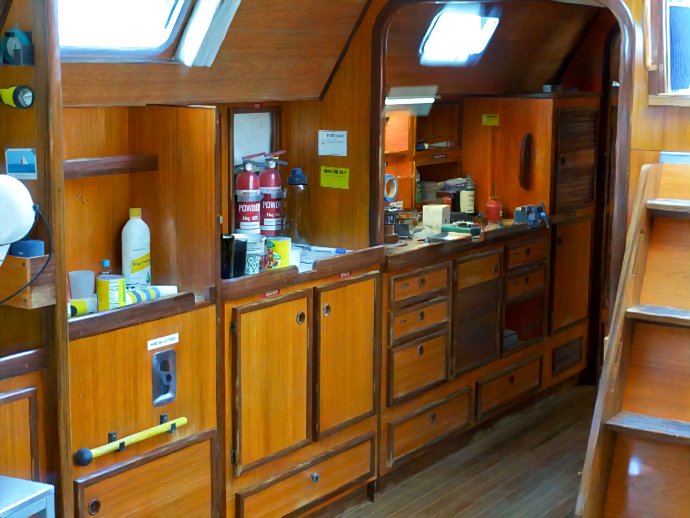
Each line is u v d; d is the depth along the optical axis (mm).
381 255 4053
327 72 4069
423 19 4344
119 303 3109
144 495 3174
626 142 3536
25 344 2903
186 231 3398
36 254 2758
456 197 5088
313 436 3838
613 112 5672
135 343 3105
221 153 3978
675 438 3136
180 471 3289
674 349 3311
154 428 3158
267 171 4140
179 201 3398
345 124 4091
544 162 5218
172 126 3375
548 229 5204
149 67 3327
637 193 3343
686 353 3291
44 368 2850
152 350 3163
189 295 3267
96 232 3404
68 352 2855
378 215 4057
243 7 3479
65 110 3260
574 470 4586
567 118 5288
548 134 5190
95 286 3423
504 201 5351
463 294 4616
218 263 3350
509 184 5326
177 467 3277
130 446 3128
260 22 3590
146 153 3385
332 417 3910
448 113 5431
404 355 4268
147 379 3158
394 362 4213
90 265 3398
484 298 4772
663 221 3407
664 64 3436
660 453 3269
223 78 3629
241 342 3461
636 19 3478
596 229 5693
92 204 3380
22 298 2749
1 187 2231
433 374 4465
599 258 5704
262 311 3532
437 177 5507
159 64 3352
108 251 3452
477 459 4703
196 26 3297
